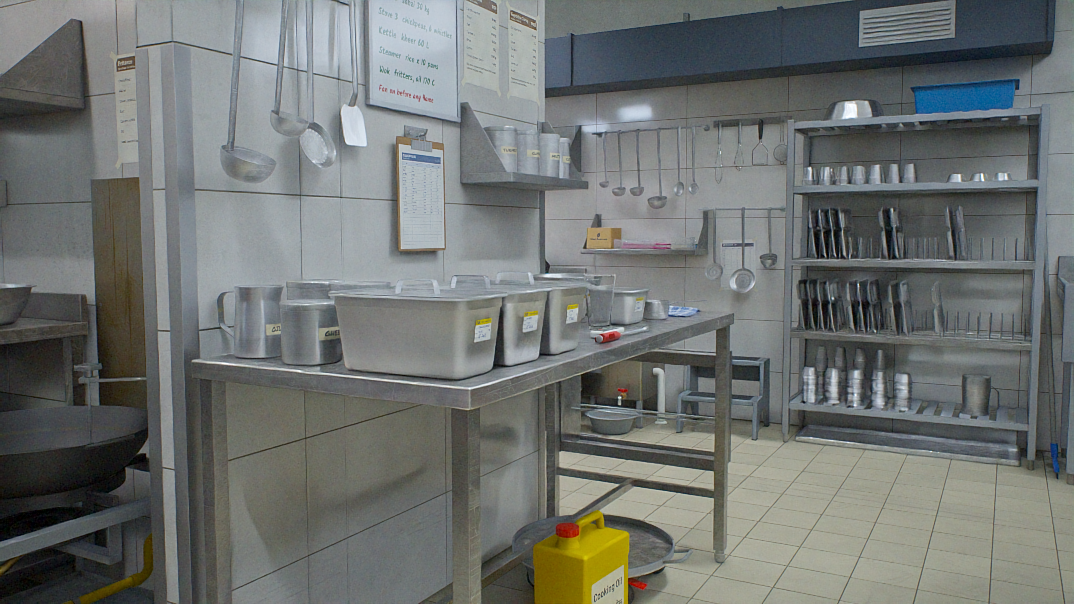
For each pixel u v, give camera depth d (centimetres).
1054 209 428.3
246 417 196.1
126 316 242.9
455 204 266.8
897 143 461.0
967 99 410.6
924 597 262.4
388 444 241.7
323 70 214.0
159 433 185.7
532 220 310.0
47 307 254.0
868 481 385.4
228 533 183.9
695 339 522.7
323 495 219.2
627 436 471.8
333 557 223.3
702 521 332.1
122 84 237.3
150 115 180.6
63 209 254.0
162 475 186.2
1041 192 393.1
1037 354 398.1
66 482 188.9
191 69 179.8
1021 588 269.0
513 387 158.9
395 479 245.1
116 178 241.0
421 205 247.0
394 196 240.3
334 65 217.3
